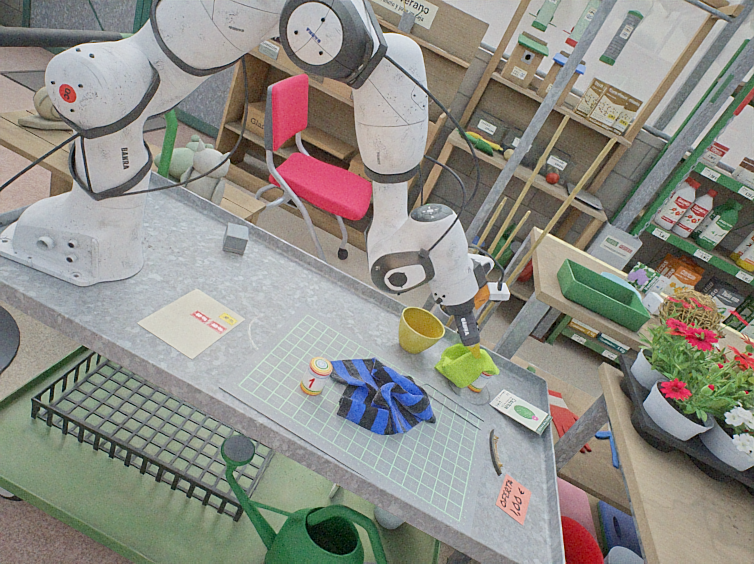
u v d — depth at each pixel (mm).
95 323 763
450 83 2597
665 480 803
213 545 1045
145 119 727
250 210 1594
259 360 839
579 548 1176
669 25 2455
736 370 855
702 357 905
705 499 805
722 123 2140
